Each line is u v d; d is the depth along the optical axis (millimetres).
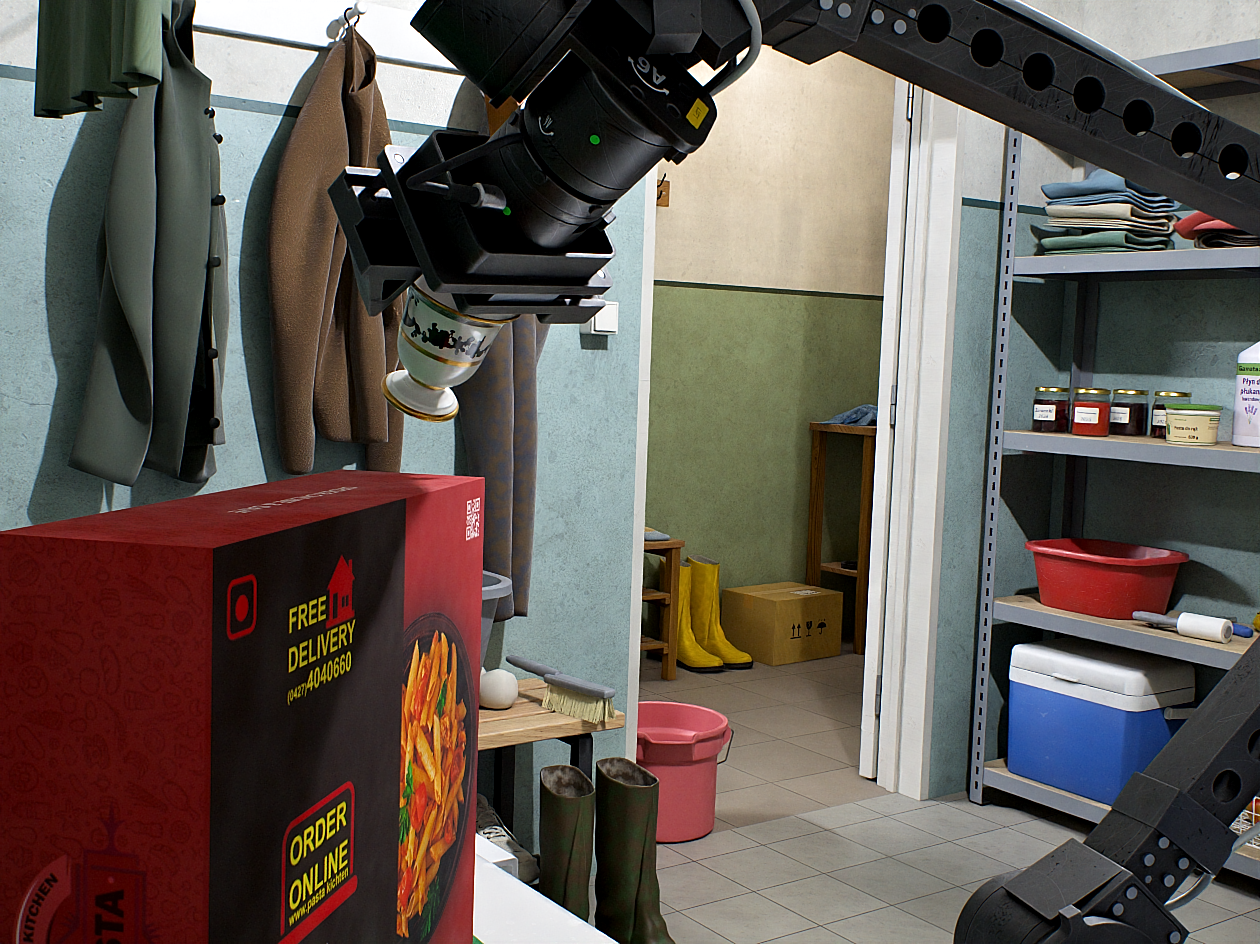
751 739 4074
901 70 621
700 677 4826
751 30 551
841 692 4683
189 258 2227
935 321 3479
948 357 3470
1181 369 3436
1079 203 3329
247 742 368
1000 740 3729
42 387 2243
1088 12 3627
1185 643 3068
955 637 3585
